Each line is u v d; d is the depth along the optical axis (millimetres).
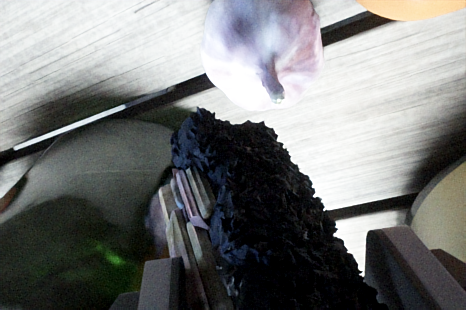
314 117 223
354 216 262
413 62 195
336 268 74
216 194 86
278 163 93
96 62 229
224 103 229
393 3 144
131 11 207
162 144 256
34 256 328
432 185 235
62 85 243
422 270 67
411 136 219
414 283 64
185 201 90
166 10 203
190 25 205
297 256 70
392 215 253
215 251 77
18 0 216
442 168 227
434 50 190
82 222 319
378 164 233
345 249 78
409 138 220
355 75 205
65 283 377
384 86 205
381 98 209
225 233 75
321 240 76
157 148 259
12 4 218
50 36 225
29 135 273
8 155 312
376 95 209
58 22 219
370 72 202
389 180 238
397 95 207
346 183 246
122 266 343
